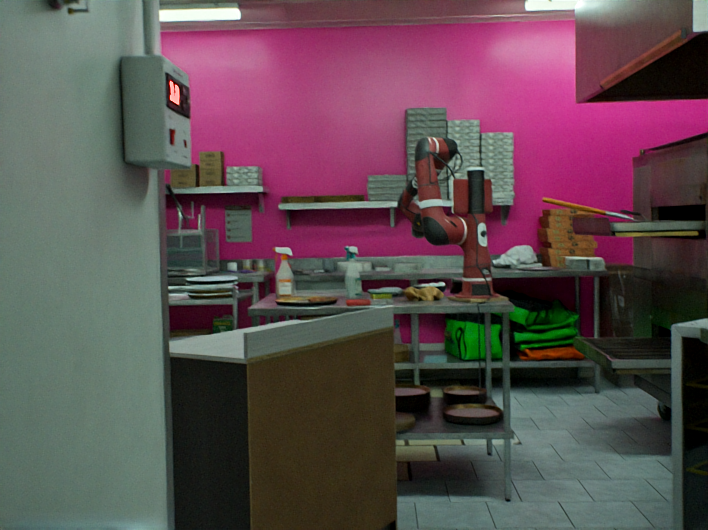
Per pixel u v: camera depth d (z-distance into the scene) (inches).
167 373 75.19
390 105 268.84
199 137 271.51
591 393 244.63
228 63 270.12
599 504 149.97
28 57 46.85
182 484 109.20
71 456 52.13
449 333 255.91
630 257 268.21
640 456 179.51
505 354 150.93
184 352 108.46
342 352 119.94
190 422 107.92
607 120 266.58
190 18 239.19
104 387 58.46
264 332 105.21
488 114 267.84
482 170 156.68
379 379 128.51
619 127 266.54
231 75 270.26
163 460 73.64
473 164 256.08
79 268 54.05
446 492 158.09
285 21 260.86
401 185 257.27
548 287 269.57
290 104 269.98
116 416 60.97
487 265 156.76
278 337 107.58
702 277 169.05
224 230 272.54
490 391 181.43
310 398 113.52
